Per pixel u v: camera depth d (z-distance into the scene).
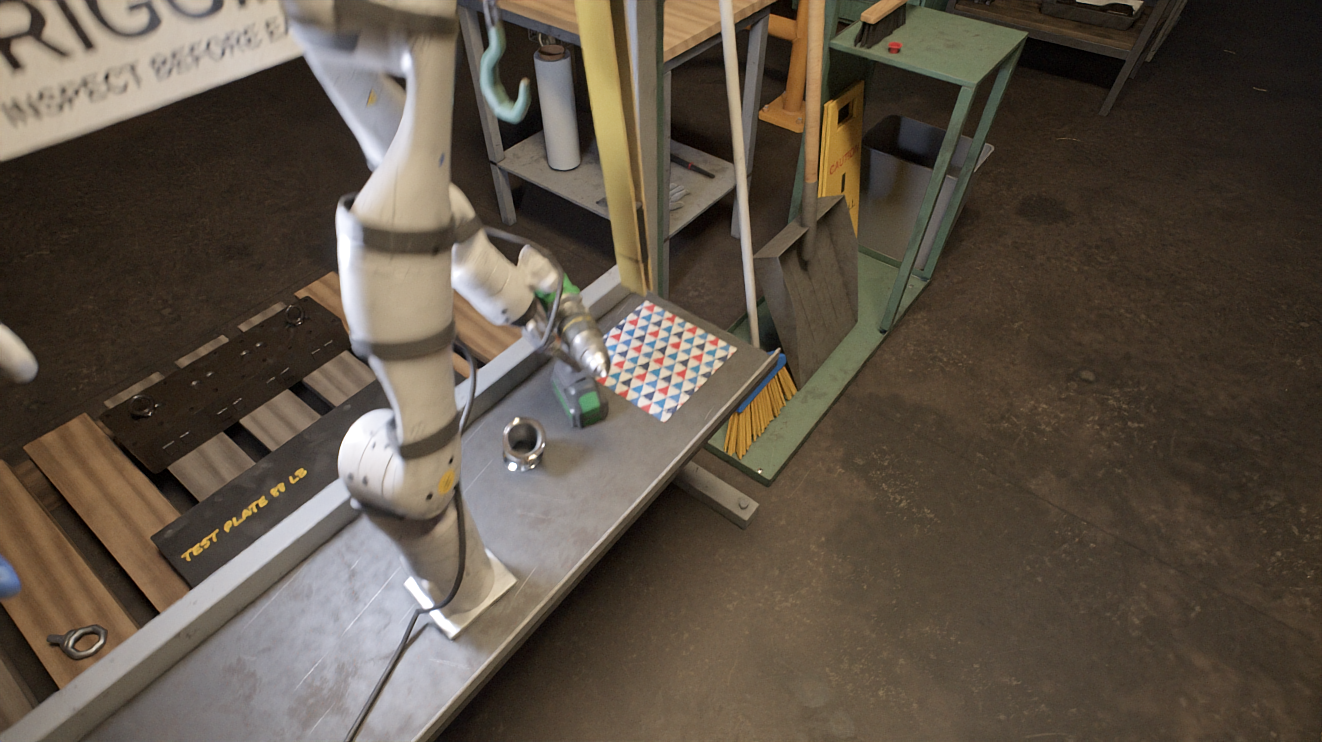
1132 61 2.877
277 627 0.874
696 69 3.373
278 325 1.806
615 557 1.613
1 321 2.148
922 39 1.640
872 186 2.226
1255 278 2.302
